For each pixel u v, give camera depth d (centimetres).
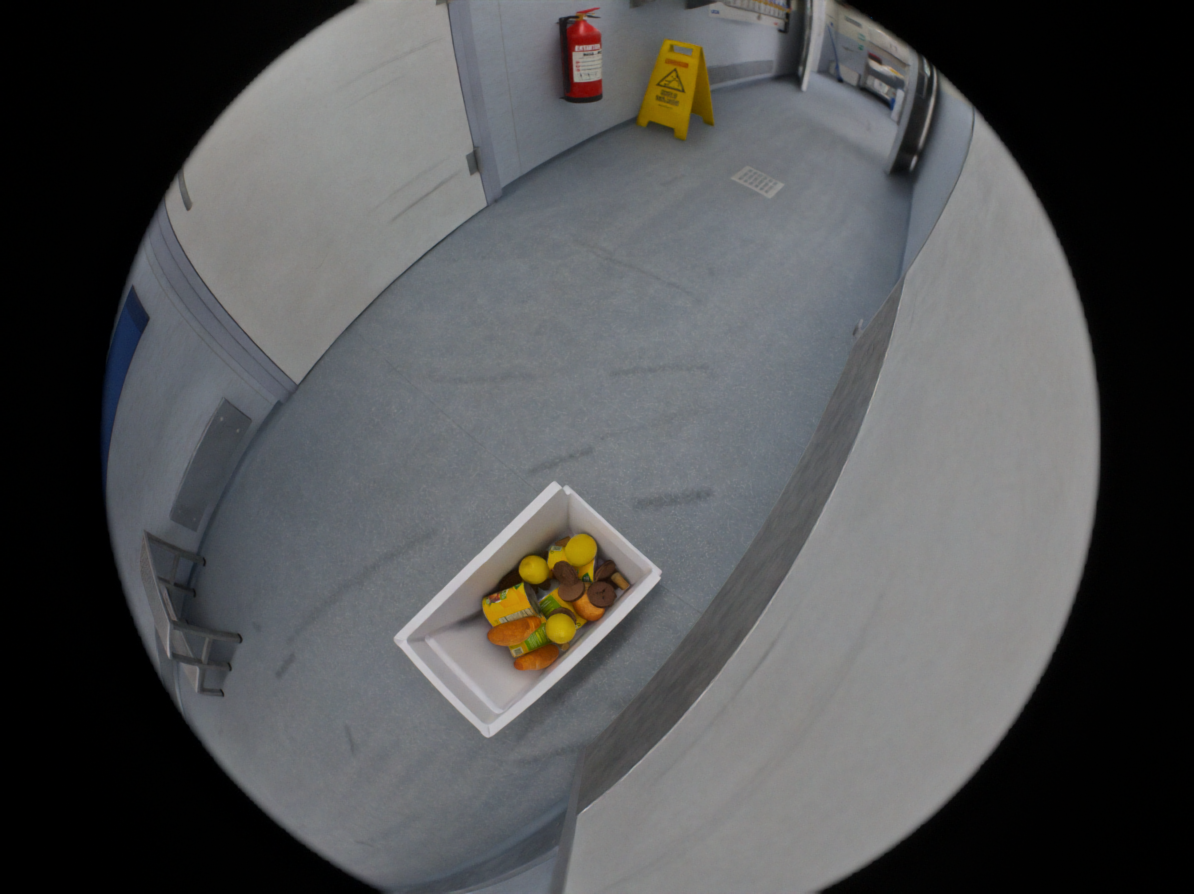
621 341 119.6
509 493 104.4
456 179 121.0
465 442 109.3
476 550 99.3
